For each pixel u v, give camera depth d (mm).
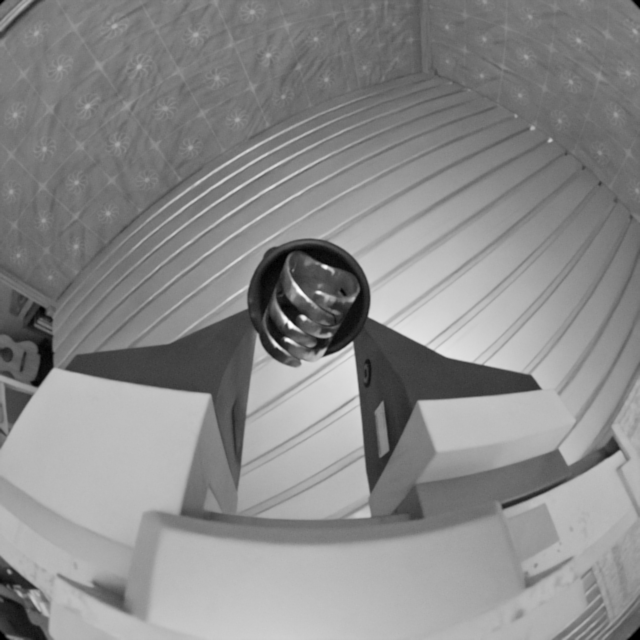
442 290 312
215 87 374
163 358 55
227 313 357
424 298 325
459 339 288
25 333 1527
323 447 277
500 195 343
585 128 272
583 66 170
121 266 447
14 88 119
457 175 369
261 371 320
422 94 474
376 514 59
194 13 227
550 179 337
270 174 441
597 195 307
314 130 474
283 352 73
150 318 384
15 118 163
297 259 80
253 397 311
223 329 77
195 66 319
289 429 291
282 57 380
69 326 433
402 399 54
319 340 91
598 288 261
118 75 251
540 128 379
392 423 57
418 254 341
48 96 187
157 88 315
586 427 211
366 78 495
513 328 288
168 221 462
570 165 340
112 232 479
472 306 298
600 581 96
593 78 171
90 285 456
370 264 342
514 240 314
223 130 458
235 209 426
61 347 420
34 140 225
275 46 353
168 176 470
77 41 145
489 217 333
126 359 52
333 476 264
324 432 283
